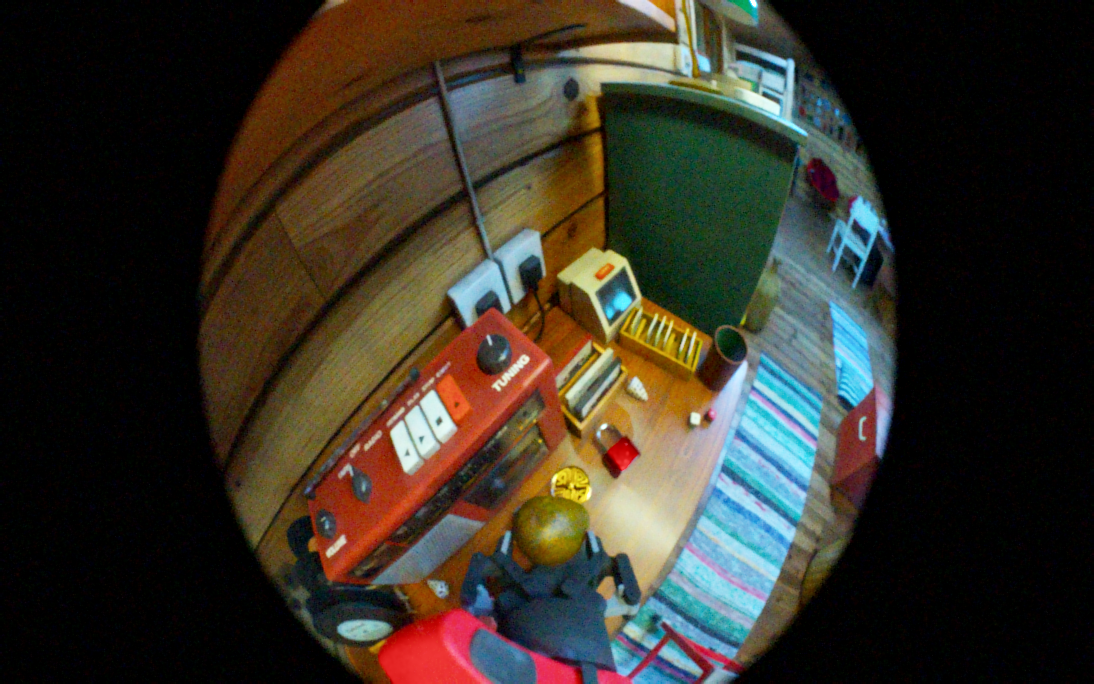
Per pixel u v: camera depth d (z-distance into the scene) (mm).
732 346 351
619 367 377
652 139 376
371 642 129
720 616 438
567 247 532
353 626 111
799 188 2333
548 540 187
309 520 170
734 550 602
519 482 313
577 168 449
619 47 362
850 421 522
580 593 127
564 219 507
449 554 262
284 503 191
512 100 287
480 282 354
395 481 178
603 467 340
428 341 364
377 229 236
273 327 157
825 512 442
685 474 303
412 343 336
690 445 327
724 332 350
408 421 204
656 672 364
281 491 180
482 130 280
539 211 427
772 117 179
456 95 229
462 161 274
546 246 480
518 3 93
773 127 187
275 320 158
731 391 358
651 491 302
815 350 982
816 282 1295
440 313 357
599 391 355
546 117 342
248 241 104
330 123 136
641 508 291
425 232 288
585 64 342
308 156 134
